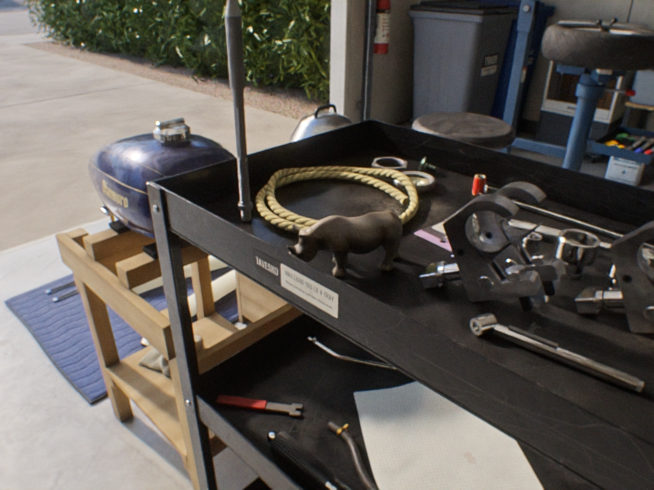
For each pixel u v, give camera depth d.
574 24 1.924
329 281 0.412
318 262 0.526
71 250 1.004
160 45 5.884
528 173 0.686
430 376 0.367
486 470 0.668
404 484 0.648
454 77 2.955
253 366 0.839
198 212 0.528
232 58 0.514
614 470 0.286
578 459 0.301
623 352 0.406
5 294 1.819
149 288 1.801
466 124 1.645
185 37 5.461
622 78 2.876
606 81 1.745
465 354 0.336
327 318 0.432
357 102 3.188
